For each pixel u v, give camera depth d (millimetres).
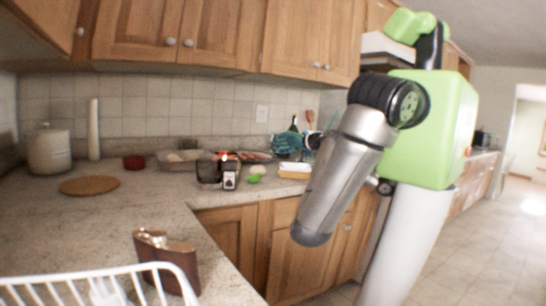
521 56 2098
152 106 1053
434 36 478
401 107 365
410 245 550
